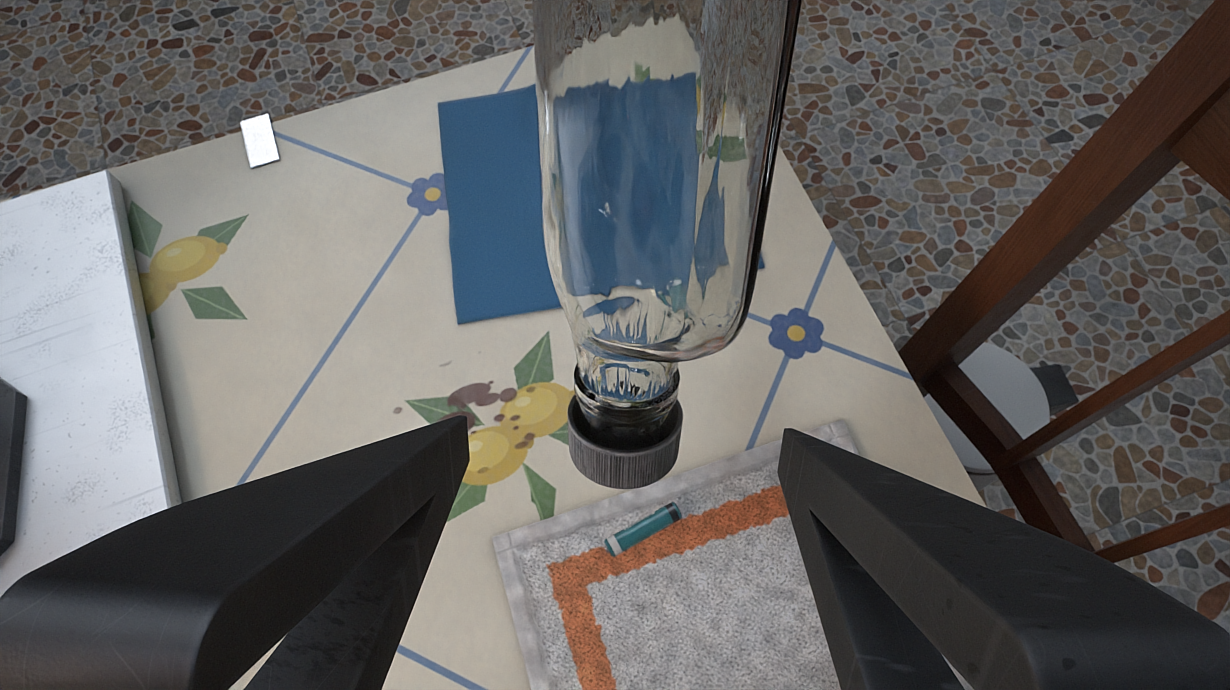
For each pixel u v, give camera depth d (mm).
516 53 572
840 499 115
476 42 1589
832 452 127
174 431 461
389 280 498
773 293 487
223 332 487
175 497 436
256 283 500
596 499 438
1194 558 1143
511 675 402
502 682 401
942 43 1550
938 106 1488
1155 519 1167
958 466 439
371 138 545
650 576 416
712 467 439
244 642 76
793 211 511
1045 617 74
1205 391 1244
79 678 69
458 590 420
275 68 1575
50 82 1575
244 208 524
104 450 440
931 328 607
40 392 455
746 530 424
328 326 486
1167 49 1526
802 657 397
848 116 1485
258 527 88
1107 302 1312
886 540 99
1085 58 1523
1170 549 1149
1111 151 421
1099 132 425
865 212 1398
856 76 1524
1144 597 78
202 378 475
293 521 90
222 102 1543
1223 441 1211
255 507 93
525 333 481
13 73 1587
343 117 553
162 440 446
